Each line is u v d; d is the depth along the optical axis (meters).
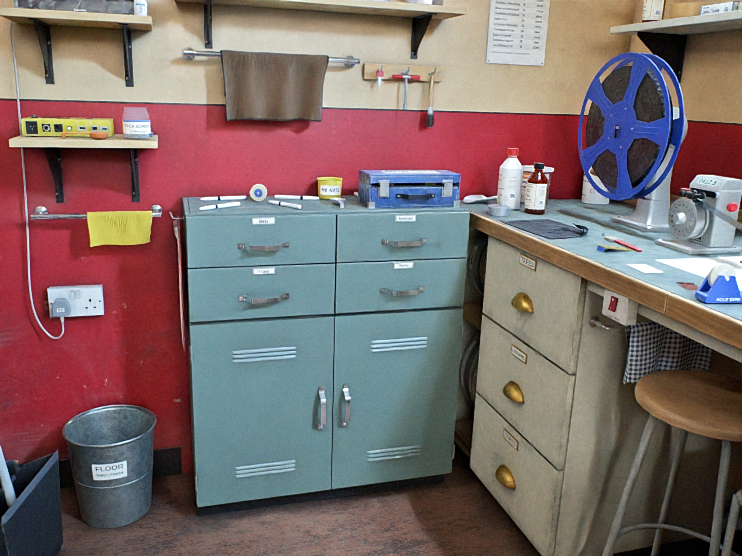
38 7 1.669
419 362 2.051
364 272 1.922
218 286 1.812
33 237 1.927
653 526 1.697
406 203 1.960
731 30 1.894
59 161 1.891
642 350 1.560
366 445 2.074
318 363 1.956
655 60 1.721
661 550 1.849
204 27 1.907
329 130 2.088
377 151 2.150
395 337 2.005
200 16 1.900
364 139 2.127
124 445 1.887
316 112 1.980
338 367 1.977
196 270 1.784
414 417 2.097
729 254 1.589
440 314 2.028
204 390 1.878
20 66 1.806
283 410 1.963
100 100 1.883
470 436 2.358
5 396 2.020
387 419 2.071
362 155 2.139
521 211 2.091
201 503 1.966
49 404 2.063
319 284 1.893
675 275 1.376
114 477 1.899
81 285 1.995
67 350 2.037
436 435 2.138
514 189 2.094
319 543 1.924
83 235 1.964
